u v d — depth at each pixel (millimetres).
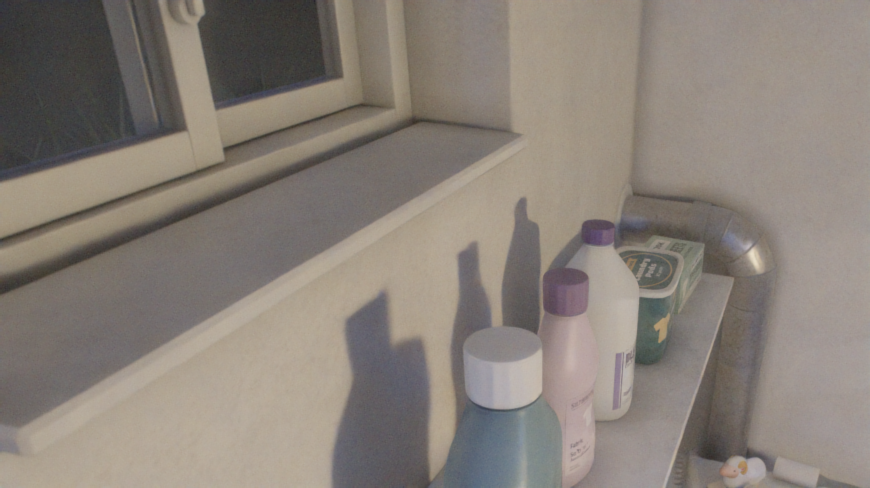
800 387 1820
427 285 809
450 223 837
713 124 1582
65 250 549
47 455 409
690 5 1486
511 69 930
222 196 688
